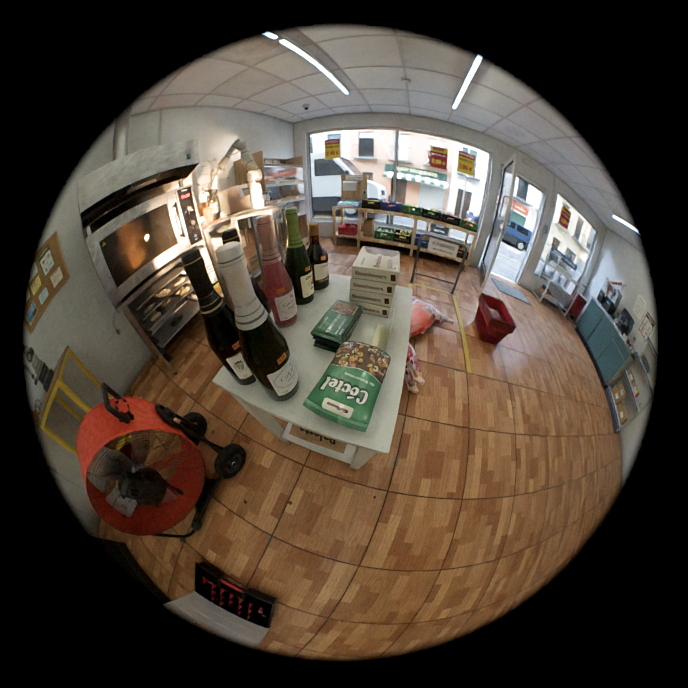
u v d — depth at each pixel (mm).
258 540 489
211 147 915
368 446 315
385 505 656
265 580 304
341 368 363
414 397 1077
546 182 796
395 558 433
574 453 444
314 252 585
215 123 683
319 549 492
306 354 472
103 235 264
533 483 497
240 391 393
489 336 1335
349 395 328
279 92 610
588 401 681
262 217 328
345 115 1435
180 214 750
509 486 562
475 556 310
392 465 804
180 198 678
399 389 400
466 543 400
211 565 278
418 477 742
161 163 327
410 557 424
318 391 339
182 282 1137
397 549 472
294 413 363
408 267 2384
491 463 707
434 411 1001
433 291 1950
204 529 449
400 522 582
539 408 867
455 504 595
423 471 762
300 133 1820
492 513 482
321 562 436
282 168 1661
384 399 384
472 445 815
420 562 388
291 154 2132
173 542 285
